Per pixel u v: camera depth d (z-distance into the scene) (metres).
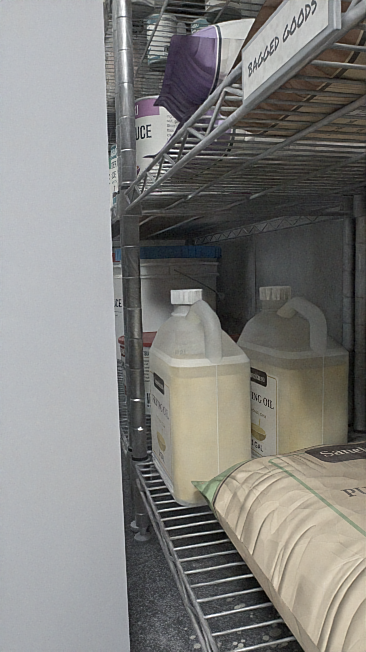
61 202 0.433
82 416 0.463
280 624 0.659
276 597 0.423
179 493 0.678
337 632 0.336
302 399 0.697
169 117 0.885
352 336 0.984
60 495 0.448
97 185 0.463
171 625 0.664
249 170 0.661
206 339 0.698
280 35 0.236
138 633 0.650
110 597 0.502
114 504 0.501
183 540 0.877
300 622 0.376
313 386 0.701
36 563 0.431
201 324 0.737
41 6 0.407
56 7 0.418
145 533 0.876
